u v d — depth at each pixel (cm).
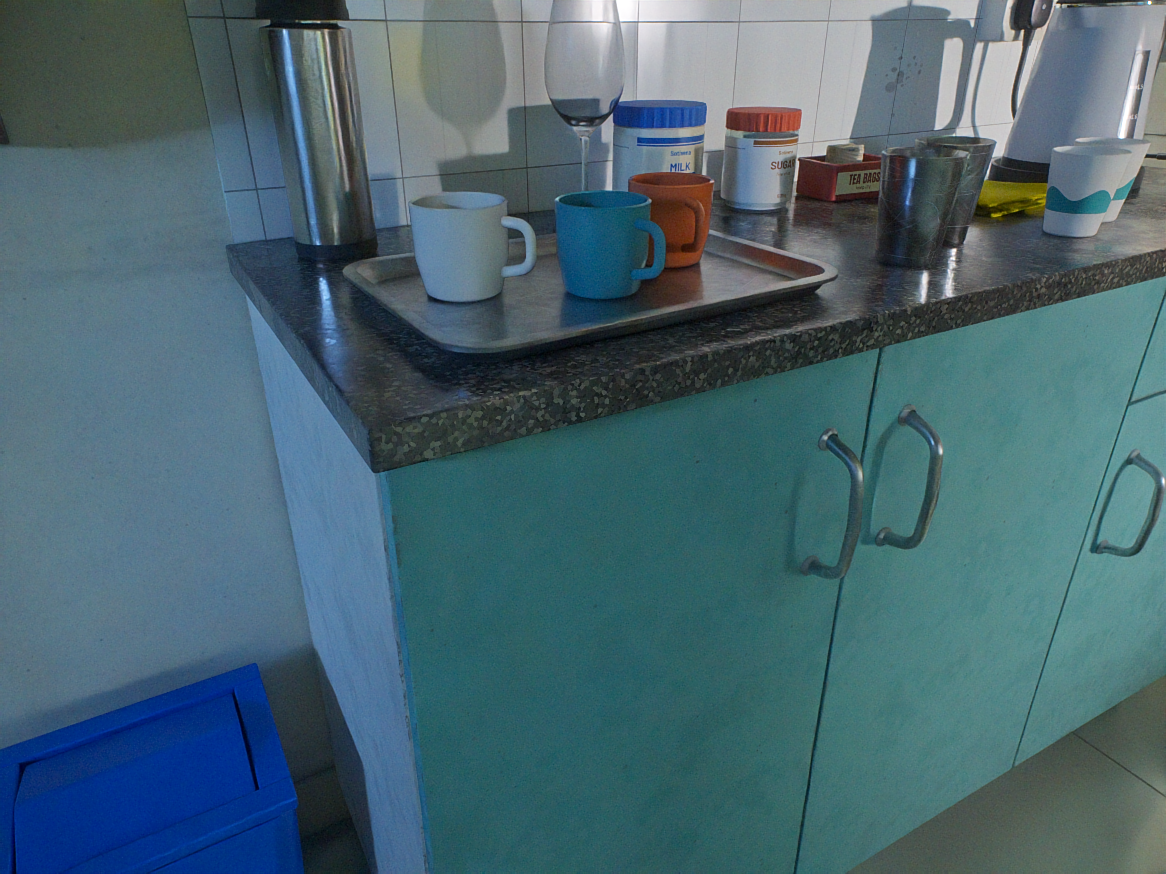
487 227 60.8
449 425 46.9
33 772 83.0
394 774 69.5
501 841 66.8
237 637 101.3
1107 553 102.6
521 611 58.1
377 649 63.2
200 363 86.6
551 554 57.4
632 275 63.0
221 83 76.9
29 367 79.2
